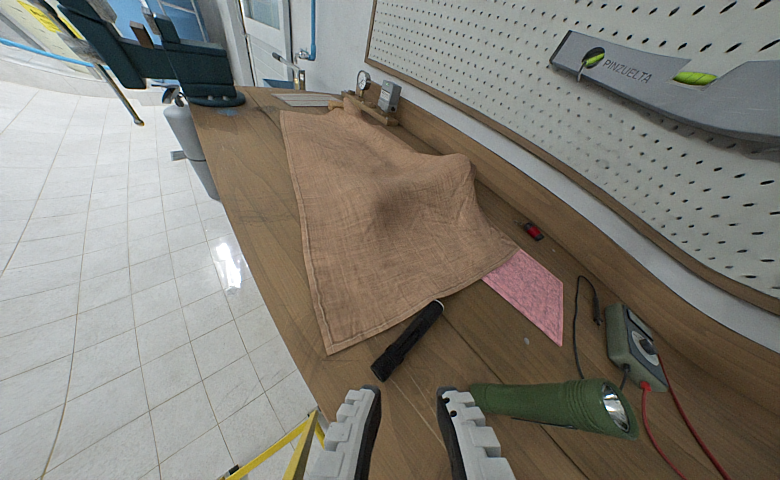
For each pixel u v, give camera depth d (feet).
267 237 0.715
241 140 1.086
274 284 0.610
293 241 0.740
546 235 1.513
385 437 0.438
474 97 1.520
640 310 1.171
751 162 0.701
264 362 2.561
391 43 1.844
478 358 0.650
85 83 4.950
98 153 3.832
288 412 2.282
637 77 0.773
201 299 2.790
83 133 4.072
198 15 5.206
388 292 0.714
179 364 2.195
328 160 1.082
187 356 2.283
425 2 1.427
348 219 0.854
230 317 2.779
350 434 0.230
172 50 0.959
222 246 3.468
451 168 1.121
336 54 2.601
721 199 0.770
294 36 3.191
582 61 0.928
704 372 0.990
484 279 0.906
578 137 1.130
